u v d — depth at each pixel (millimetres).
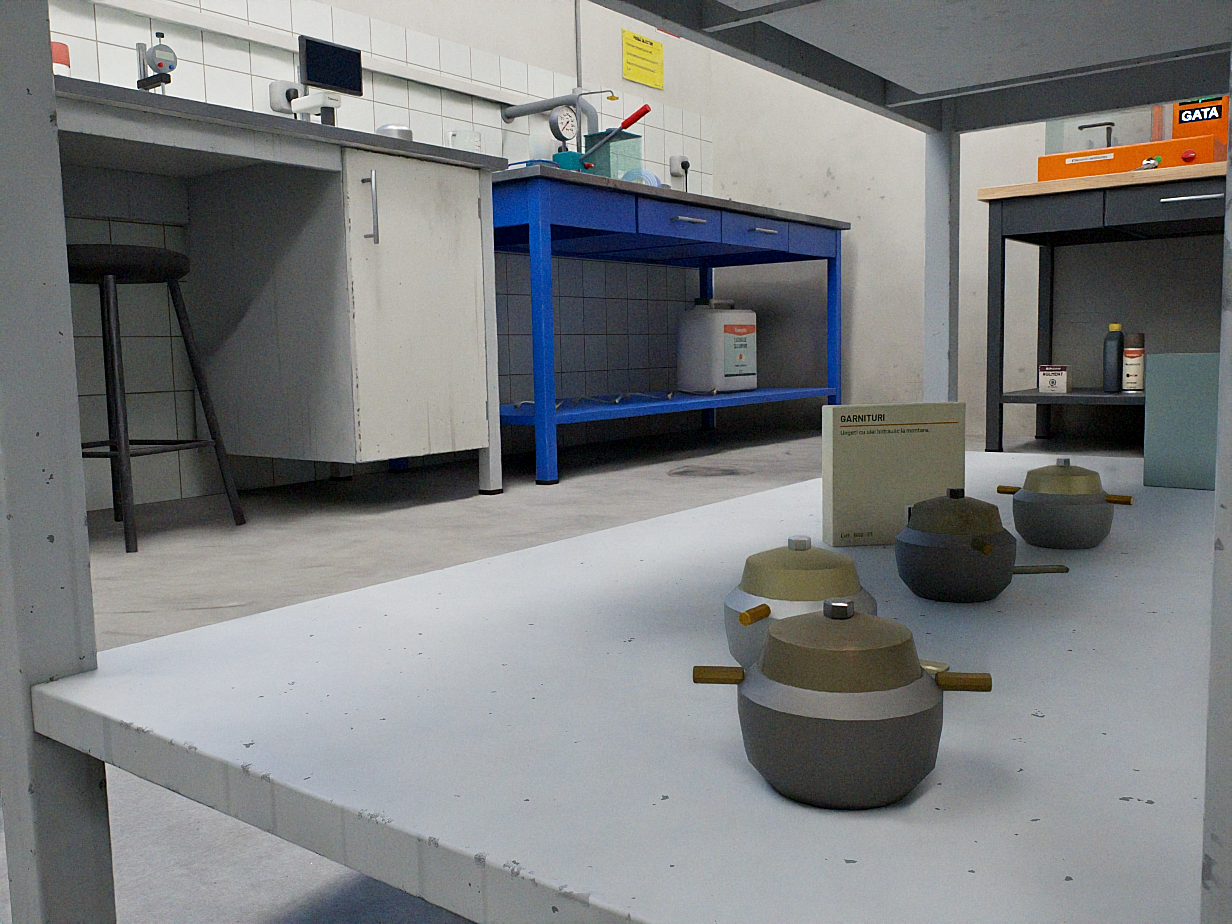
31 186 604
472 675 617
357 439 2514
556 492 2906
